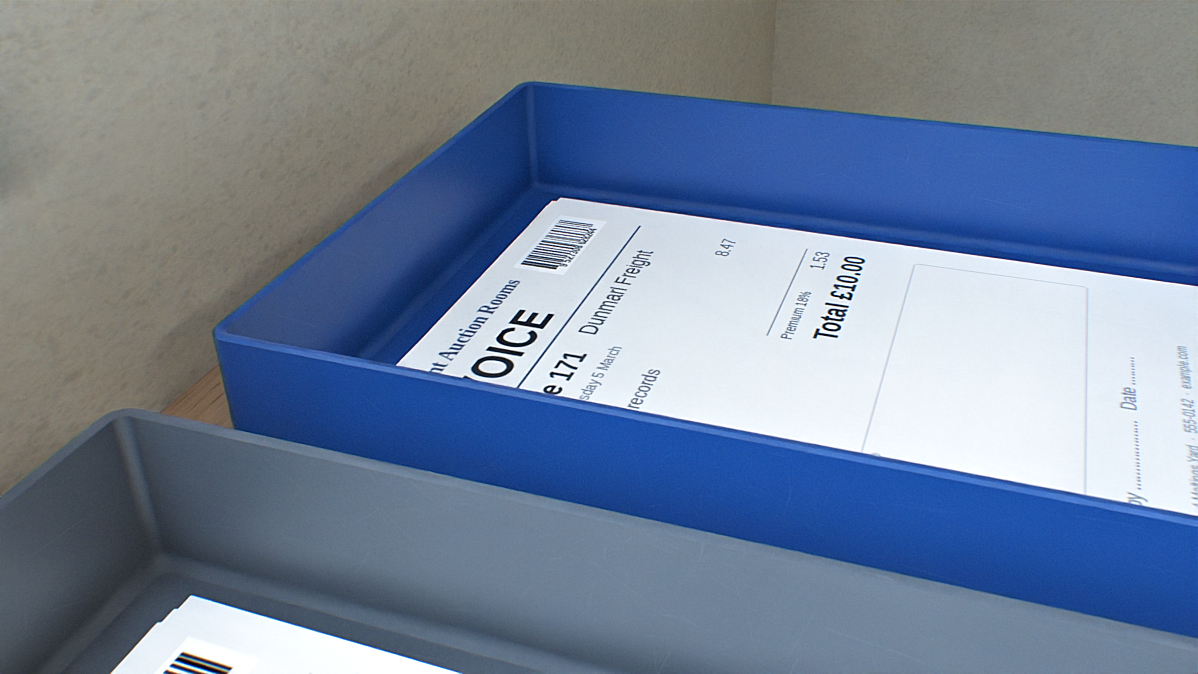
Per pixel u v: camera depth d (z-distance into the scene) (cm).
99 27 38.7
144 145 41.6
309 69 50.5
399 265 48.0
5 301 36.8
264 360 36.7
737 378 43.6
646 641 30.5
